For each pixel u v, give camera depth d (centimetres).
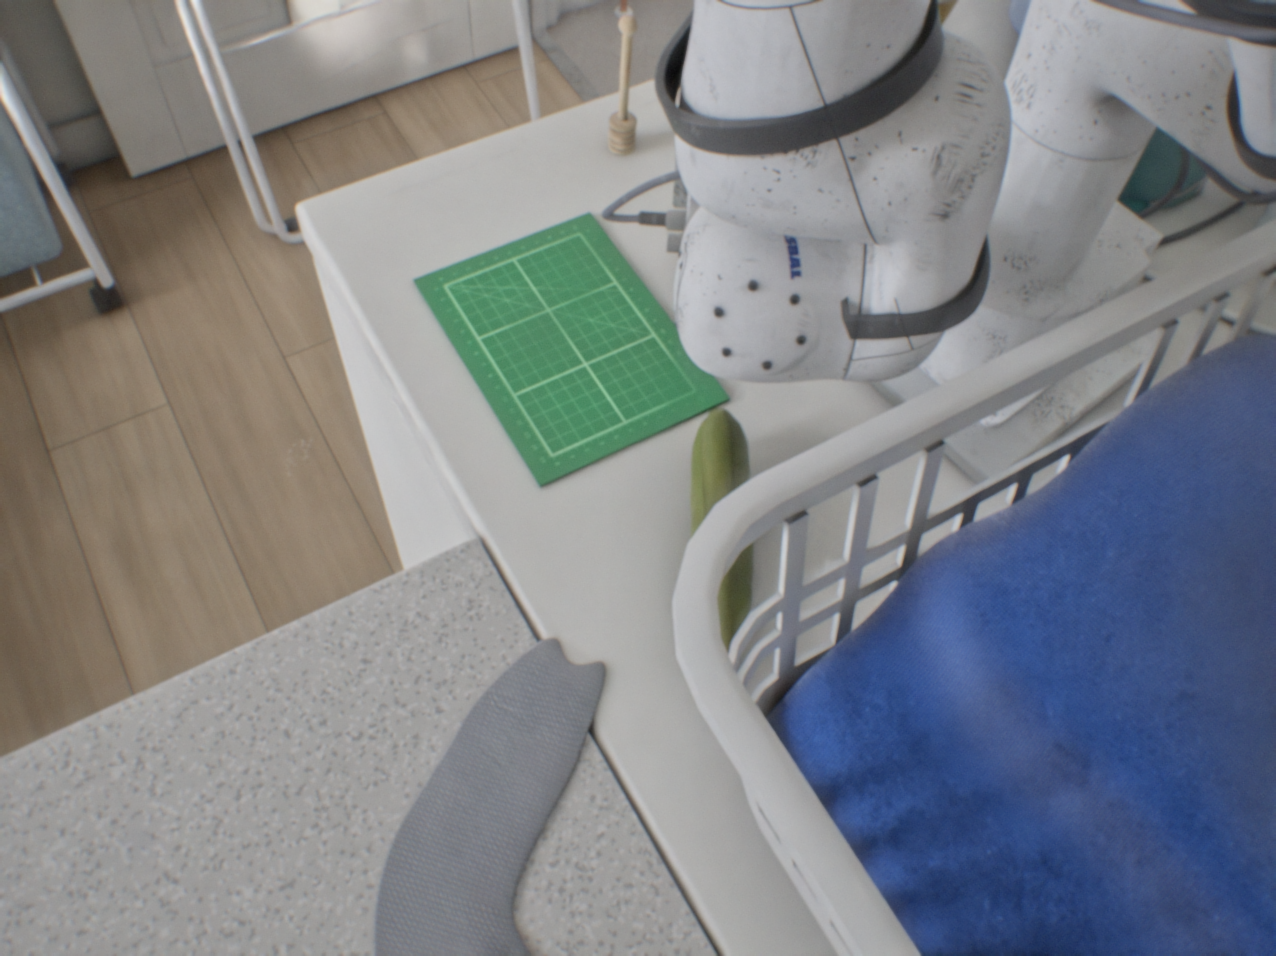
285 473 168.4
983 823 47.1
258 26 191.5
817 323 47.2
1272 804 40.7
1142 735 42.1
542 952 51.3
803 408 69.0
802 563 46.7
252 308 185.5
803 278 46.5
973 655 46.6
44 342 179.5
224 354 180.0
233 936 50.9
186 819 53.7
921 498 48.6
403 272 73.4
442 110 214.4
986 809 47.2
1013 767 46.3
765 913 52.7
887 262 45.0
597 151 80.6
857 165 39.0
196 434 171.4
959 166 39.2
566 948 51.4
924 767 49.0
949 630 47.9
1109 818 43.0
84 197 197.4
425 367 69.3
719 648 38.8
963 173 39.5
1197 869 40.3
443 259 74.2
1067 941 44.9
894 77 36.5
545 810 54.6
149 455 168.9
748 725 37.2
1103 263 65.1
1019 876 45.8
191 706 56.7
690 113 39.2
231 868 52.5
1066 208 58.2
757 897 53.1
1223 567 45.2
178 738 55.8
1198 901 40.5
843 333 47.6
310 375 178.6
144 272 188.6
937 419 44.7
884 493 66.0
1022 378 46.1
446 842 53.4
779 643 50.9
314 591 158.1
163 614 154.9
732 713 37.5
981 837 47.0
